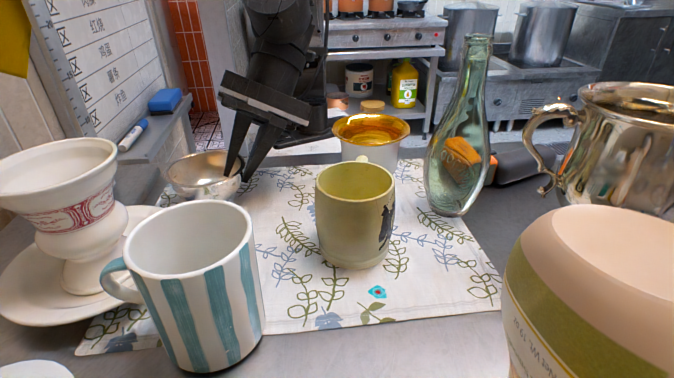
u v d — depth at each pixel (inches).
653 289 3.79
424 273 13.59
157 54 37.17
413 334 11.47
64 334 11.61
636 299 3.70
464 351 10.96
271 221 16.39
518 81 96.07
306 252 14.58
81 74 23.78
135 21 32.46
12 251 14.96
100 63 26.19
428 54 88.54
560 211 5.38
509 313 5.64
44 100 20.75
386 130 19.12
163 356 10.93
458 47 96.52
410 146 99.12
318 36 24.48
